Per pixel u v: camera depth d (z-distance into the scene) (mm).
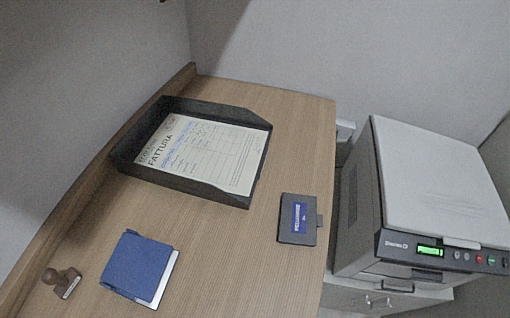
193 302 329
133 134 530
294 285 354
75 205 401
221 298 337
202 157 535
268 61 729
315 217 431
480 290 467
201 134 588
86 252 365
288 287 352
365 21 535
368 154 615
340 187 842
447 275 449
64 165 386
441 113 637
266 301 336
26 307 270
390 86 648
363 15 525
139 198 459
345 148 901
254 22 640
